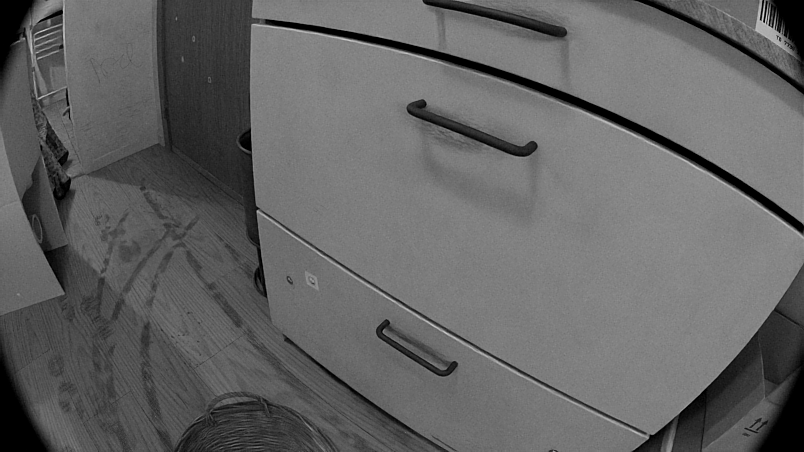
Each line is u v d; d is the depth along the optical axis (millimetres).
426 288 531
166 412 711
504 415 549
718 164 251
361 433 787
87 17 1097
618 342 381
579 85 308
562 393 469
